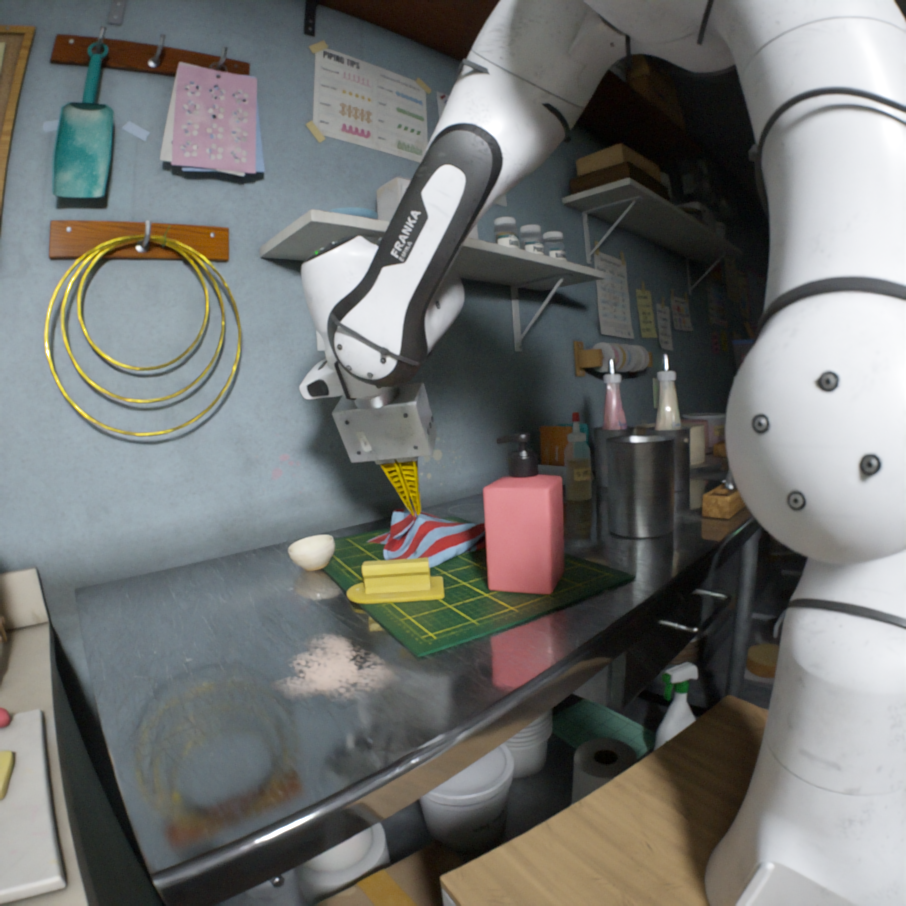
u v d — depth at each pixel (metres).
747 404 0.172
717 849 0.285
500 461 1.286
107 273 0.664
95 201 0.634
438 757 0.323
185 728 0.334
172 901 0.191
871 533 0.137
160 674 0.413
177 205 0.728
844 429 0.135
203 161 0.714
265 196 0.834
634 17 0.250
